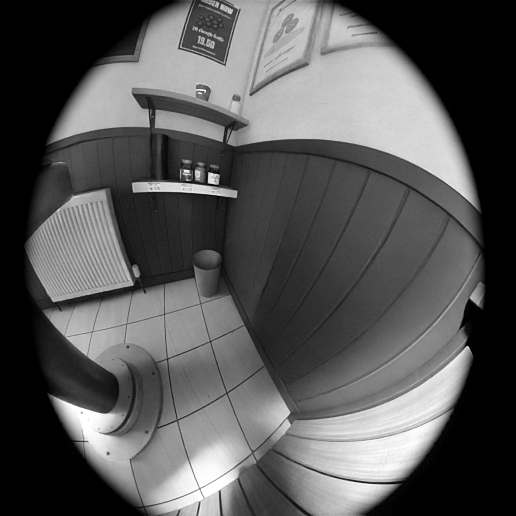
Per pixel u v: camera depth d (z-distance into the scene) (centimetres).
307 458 17.5
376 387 19.2
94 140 22.2
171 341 63.3
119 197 45.3
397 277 16.9
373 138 15.6
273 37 22.4
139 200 53.7
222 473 25.6
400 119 9.2
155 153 38.6
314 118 25.8
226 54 31.8
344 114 18.9
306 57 18.1
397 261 16.8
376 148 15.8
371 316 22.1
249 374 63.4
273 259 52.1
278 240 48.0
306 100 25.7
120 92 18.7
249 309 78.6
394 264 17.4
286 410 51.7
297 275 41.9
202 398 47.9
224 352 69.4
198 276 83.0
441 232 8.2
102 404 16.6
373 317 21.7
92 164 27.0
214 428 39.4
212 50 27.8
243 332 83.1
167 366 52.6
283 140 36.6
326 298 33.0
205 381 54.4
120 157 36.1
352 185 22.8
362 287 24.0
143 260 72.2
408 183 12.1
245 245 72.6
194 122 48.9
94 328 43.2
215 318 85.1
